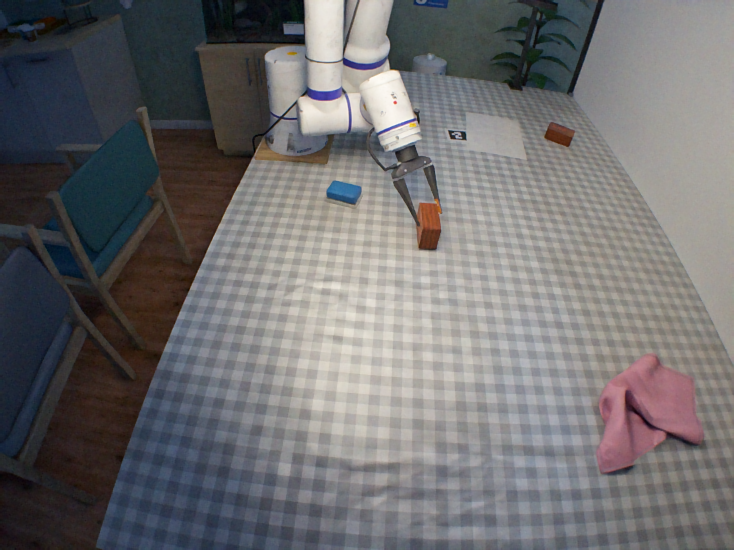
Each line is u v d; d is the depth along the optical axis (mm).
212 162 2507
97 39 1999
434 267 920
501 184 1158
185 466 600
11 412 785
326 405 689
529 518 566
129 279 1827
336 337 783
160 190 1562
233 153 2555
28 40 1787
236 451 624
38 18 2015
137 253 1944
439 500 587
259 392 698
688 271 946
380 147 1259
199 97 2617
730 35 767
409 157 893
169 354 736
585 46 1512
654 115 1100
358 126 965
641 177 1183
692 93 915
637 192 1193
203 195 2274
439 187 1129
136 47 2329
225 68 2044
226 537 533
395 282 884
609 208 1118
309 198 1068
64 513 1111
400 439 653
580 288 896
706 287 872
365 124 962
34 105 2085
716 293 834
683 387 720
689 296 895
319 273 892
